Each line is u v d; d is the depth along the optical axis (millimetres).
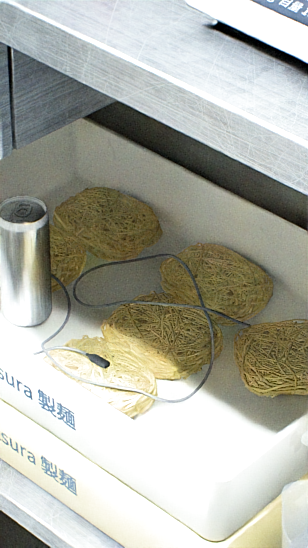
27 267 1515
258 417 1473
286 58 999
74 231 1685
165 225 1739
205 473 1281
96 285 1640
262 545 1409
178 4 1059
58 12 1040
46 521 1482
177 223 1726
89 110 1218
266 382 1484
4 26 1069
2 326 1573
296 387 1488
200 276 1610
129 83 1001
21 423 1470
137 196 1755
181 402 1487
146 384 1464
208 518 1316
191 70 979
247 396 1498
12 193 1740
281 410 1483
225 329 1586
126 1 1059
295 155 921
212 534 1329
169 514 1490
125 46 1003
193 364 1504
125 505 1405
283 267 1632
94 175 1795
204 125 968
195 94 959
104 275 1656
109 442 1371
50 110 1179
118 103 1813
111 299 1620
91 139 1768
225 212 1658
